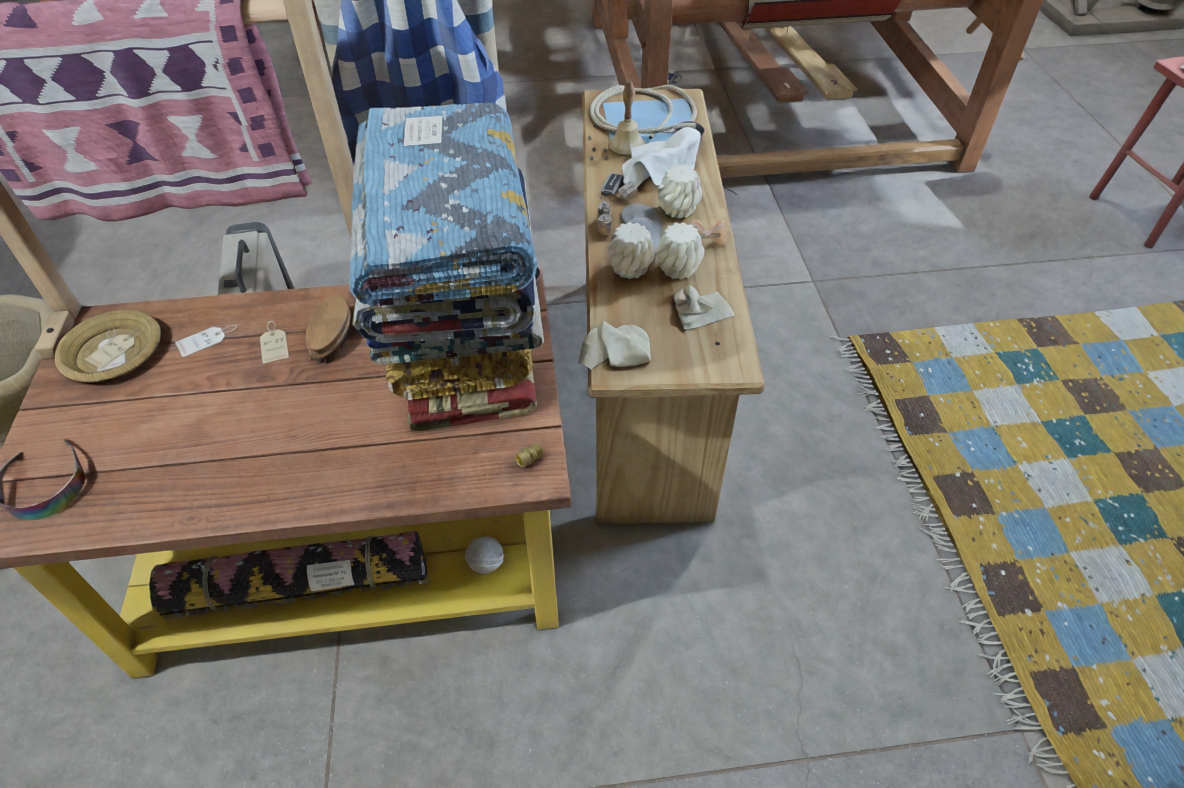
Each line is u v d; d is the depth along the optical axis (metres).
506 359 1.356
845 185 2.718
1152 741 1.519
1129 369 2.148
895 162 2.708
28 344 1.814
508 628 1.679
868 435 2.013
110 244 2.520
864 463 1.956
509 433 1.355
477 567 1.602
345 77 1.376
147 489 1.282
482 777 1.487
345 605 1.594
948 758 1.508
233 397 1.409
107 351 1.468
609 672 1.617
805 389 2.115
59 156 1.277
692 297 1.461
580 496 1.895
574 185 2.722
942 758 1.508
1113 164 2.562
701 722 1.552
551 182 2.734
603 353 1.417
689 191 1.620
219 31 1.171
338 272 2.429
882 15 2.532
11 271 2.435
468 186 1.137
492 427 1.363
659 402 1.530
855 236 2.537
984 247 2.499
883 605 1.711
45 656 1.643
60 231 2.563
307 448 1.335
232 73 1.217
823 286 2.383
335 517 1.246
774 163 2.651
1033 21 2.385
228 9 1.157
